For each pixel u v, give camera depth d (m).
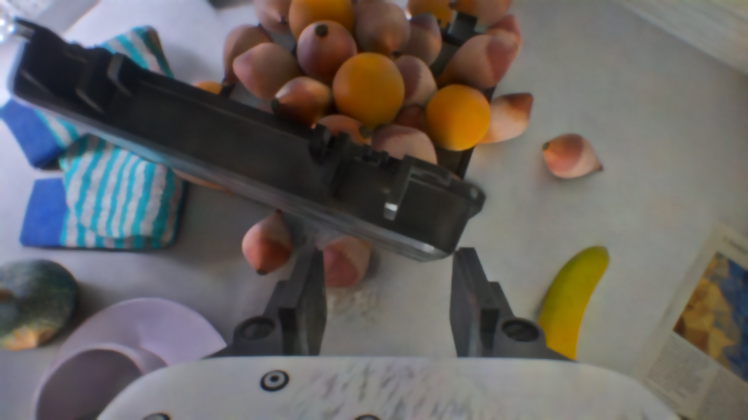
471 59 0.338
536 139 0.431
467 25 0.410
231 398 0.073
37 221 0.388
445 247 0.168
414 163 0.152
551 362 0.080
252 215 0.403
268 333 0.113
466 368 0.078
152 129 0.175
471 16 0.405
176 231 0.397
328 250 0.356
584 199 0.414
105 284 0.382
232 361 0.081
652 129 0.437
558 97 0.445
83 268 0.385
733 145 0.434
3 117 0.404
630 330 0.380
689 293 0.390
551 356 0.111
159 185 0.375
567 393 0.073
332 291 0.383
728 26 0.432
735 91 0.452
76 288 0.361
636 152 0.429
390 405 0.070
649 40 0.468
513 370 0.078
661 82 0.453
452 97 0.312
